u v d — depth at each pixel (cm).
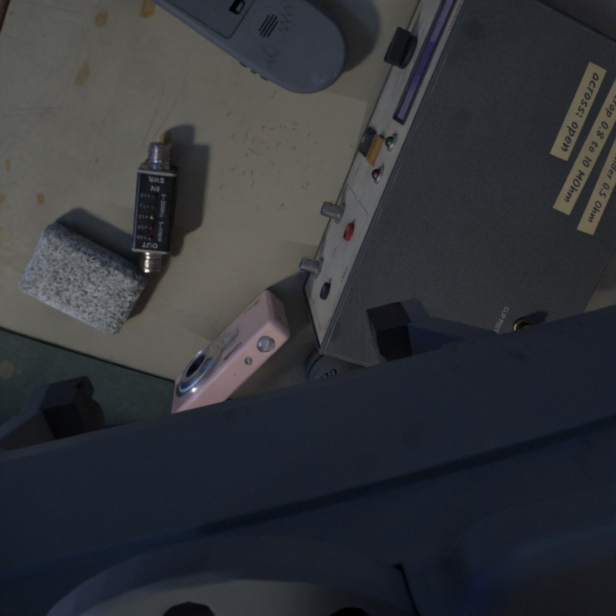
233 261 48.0
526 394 12.3
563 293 42.5
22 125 41.0
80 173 43.1
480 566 7.7
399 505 10.5
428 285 40.1
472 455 11.0
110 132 42.6
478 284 40.8
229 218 46.8
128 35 40.6
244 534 10.3
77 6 39.2
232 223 47.0
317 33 40.9
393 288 39.6
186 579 7.4
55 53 39.9
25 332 46.2
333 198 48.0
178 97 42.9
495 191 38.8
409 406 12.4
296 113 45.1
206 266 47.7
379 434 11.8
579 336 13.8
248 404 13.2
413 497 10.6
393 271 39.2
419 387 13.0
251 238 47.7
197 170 45.0
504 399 12.2
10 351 46.1
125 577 7.6
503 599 7.5
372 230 38.0
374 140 41.8
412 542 9.7
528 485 10.5
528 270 41.3
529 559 7.5
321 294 43.0
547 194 39.7
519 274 41.2
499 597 7.5
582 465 10.7
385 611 8.3
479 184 38.4
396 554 9.2
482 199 38.8
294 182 46.9
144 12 40.3
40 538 10.3
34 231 43.7
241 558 7.7
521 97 37.0
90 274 43.6
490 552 7.7
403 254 39.0
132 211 44.9
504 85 36.5
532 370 12.9
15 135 41.1
